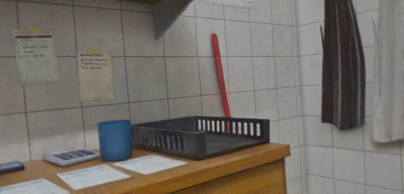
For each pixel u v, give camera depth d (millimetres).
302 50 1620
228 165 699
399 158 1306
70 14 946
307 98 1620
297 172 1610
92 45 985
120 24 1042
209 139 972
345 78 1400
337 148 1517
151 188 582
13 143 850
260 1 1459
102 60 1002
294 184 1593
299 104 1629
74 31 953
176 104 1170
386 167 1349
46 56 903
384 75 1274
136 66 1074
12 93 851
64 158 786
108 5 1018
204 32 1256
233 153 772
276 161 820
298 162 1616
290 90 1586
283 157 817
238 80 1367
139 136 918
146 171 659
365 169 1420
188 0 955
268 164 801
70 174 681
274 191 813
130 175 643
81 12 966
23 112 866
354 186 1466
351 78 1392
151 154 834
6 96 842
